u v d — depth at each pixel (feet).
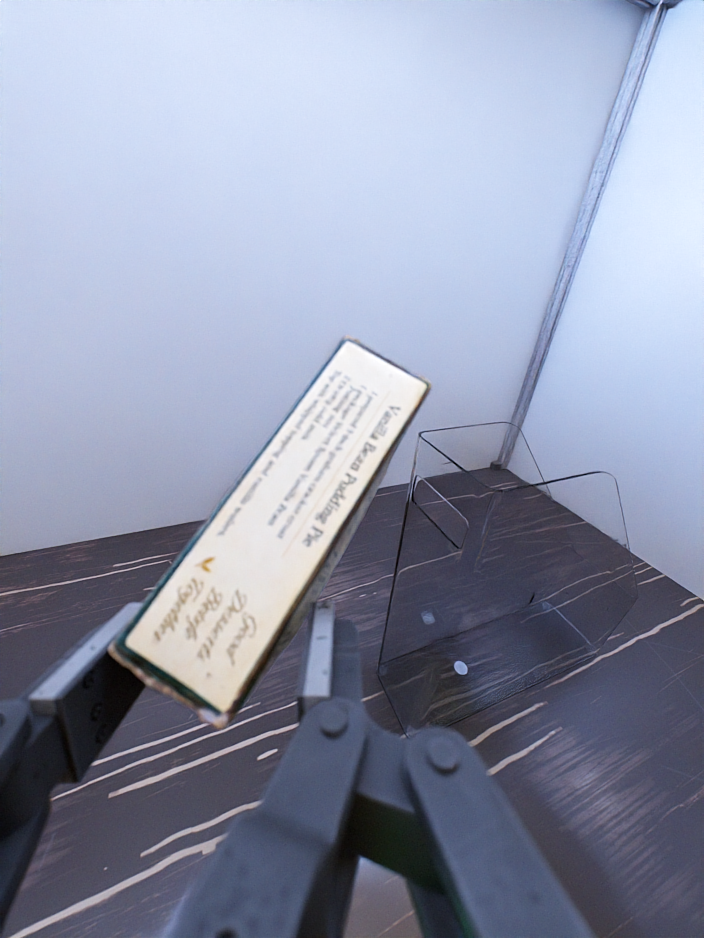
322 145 1.415
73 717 0.243
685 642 1.555
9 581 1.633
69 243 1.288
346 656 0.286
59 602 1.552
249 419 1.883
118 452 1.720
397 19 1.310
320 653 0.270
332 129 1.401
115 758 1.088
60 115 1.131
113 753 1.098
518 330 2.248
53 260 1.295
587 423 2.178
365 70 1.349
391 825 0.182
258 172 1.384
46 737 0.227
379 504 2.326
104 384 1.553
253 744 1.139
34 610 1.511
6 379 1.418
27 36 1.035
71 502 1.757
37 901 0.843
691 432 1.716
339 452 0.328
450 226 1.762
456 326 2.065
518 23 1.451
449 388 2.278
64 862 0.899
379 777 0.193
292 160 1.404
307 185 1.463
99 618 1.496
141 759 1.089
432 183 1.633
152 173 1.276
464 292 1.974
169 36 1.132
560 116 1.693
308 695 0.232
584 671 1.414
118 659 0.269
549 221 1.947
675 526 1.833
